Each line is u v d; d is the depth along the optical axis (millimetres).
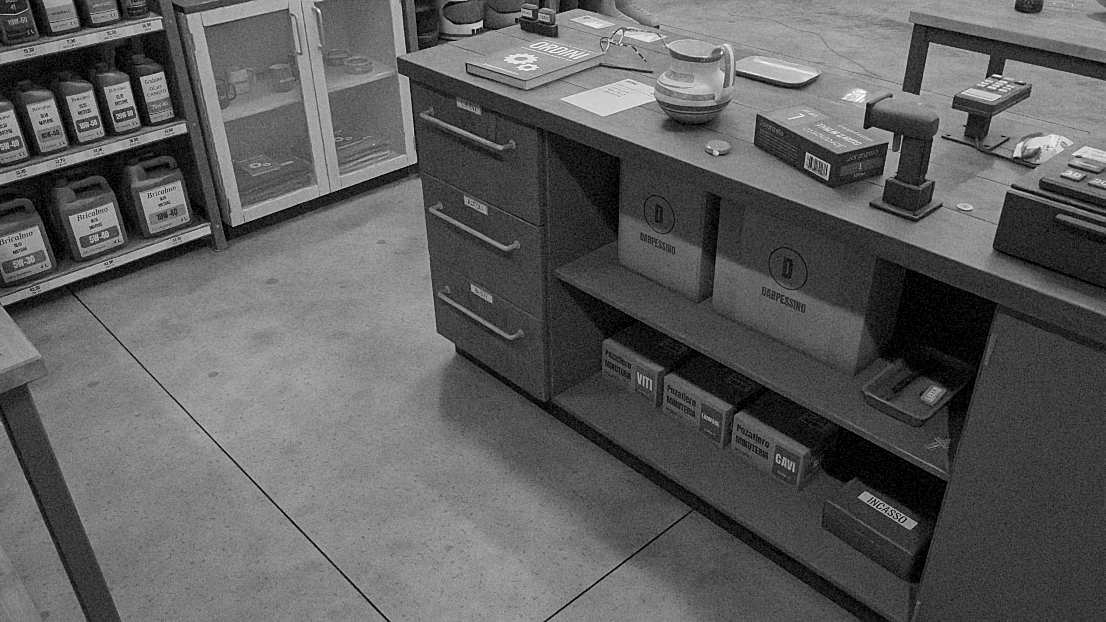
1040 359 1430
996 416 1525
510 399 2735
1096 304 1336
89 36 2947
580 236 2363
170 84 3456
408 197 3916
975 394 1540
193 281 3360
